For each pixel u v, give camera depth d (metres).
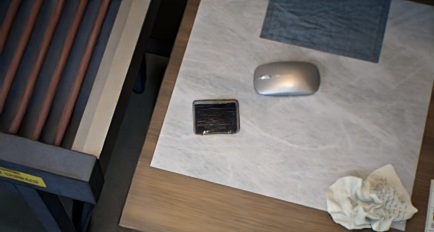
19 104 1.130
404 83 1.128
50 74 1.242
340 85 1.133
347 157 1.097
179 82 1.147
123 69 1.138
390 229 1.062
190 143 1.116
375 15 1.165
